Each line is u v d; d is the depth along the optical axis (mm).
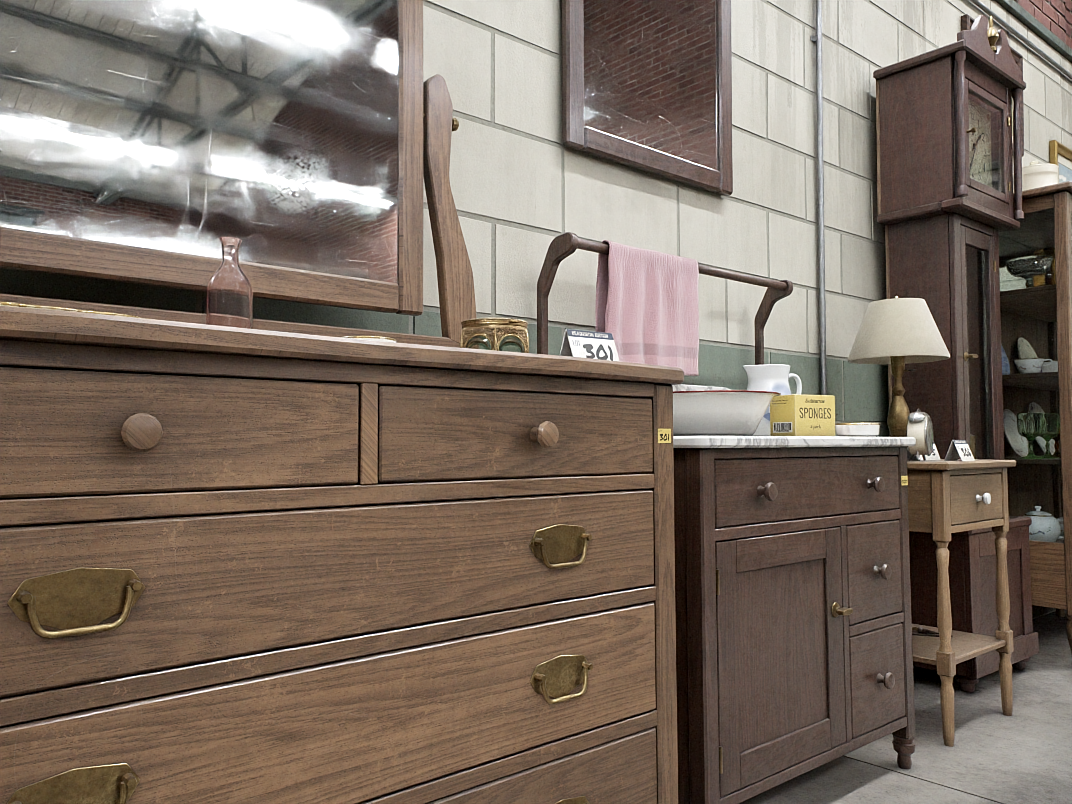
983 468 2293
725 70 2332
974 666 2574
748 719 1604
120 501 799
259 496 886
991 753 2107
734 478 1595
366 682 960
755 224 2456
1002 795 1860
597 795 1191
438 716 1022
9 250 1099
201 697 841
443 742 1025
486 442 1085
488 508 1083
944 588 2166
